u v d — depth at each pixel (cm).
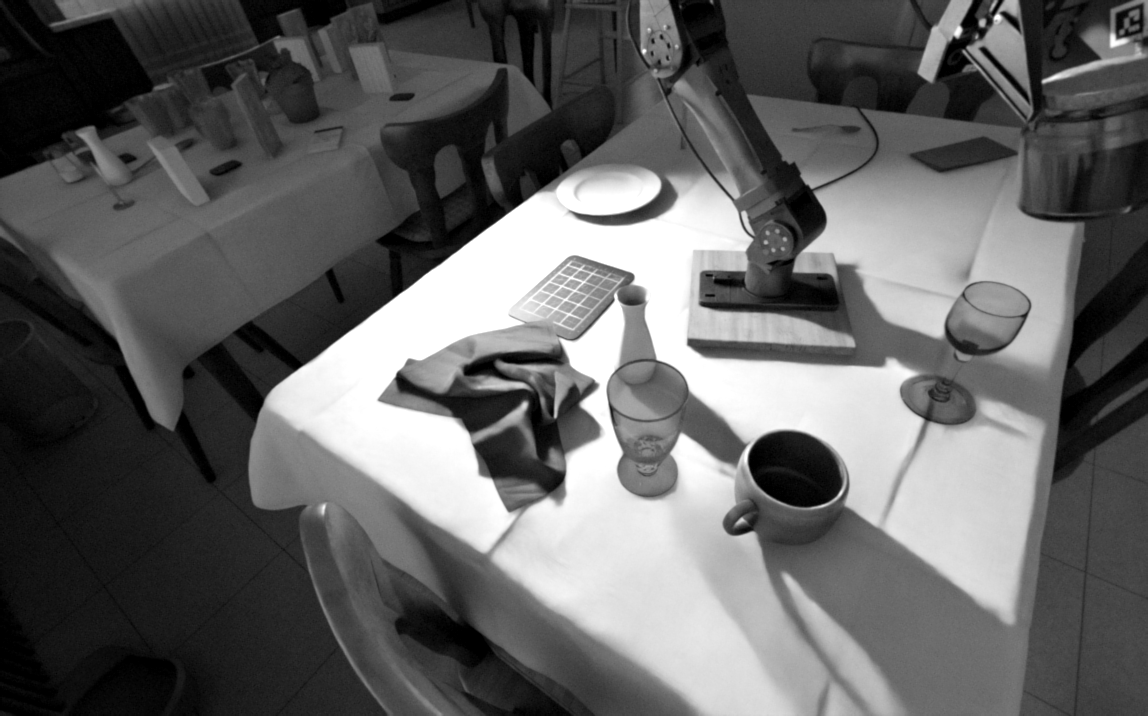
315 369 77.1
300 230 126.9
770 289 72.3
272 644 124.1
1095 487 130.5
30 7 389.2
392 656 45.1
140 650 126.2
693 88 63.1
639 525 55.2
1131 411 71.2
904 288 76.4
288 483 82.8
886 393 63.8
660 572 51.5
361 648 44.6
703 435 62.2
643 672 45.9
